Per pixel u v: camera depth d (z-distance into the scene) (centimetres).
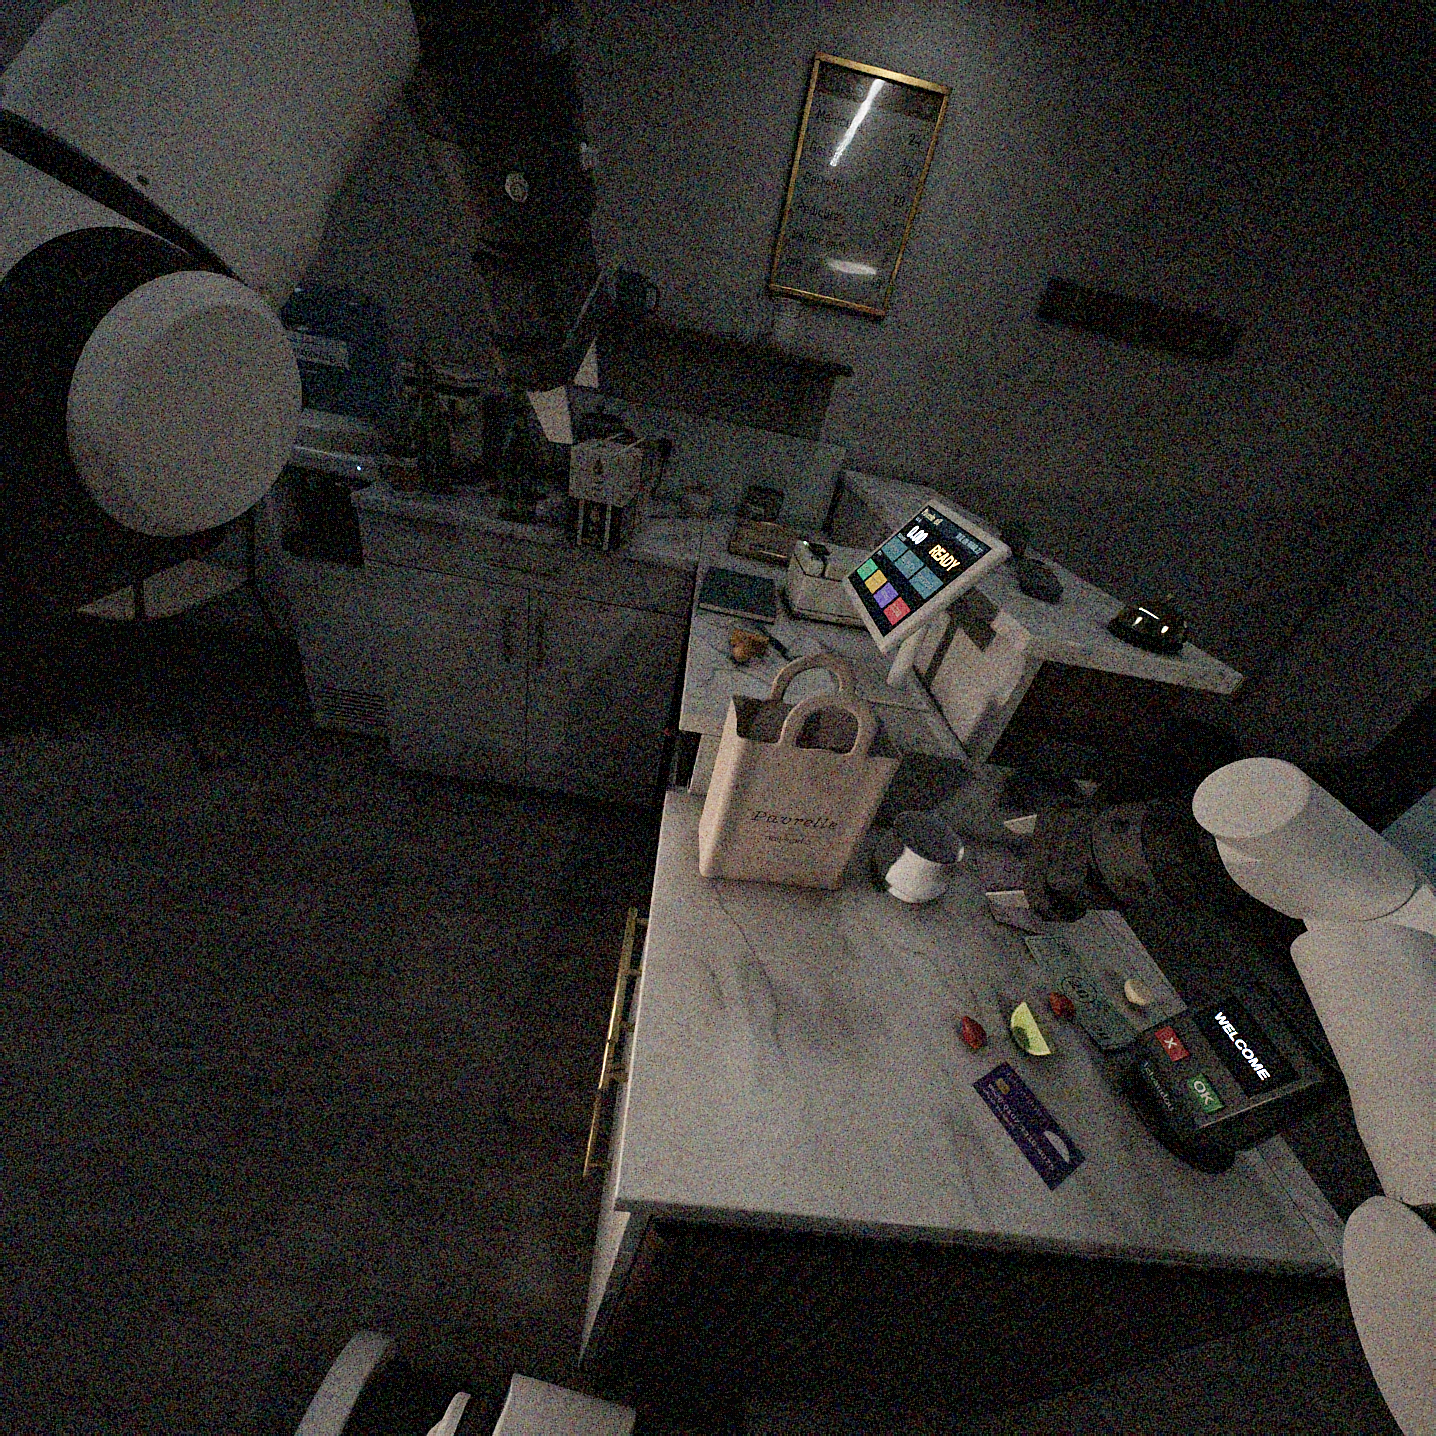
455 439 147.8
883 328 149.6
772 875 67.3
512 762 161.8
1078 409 159.0
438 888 141.2
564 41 25.5
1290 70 123.2
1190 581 185.1
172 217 16.3
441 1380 66.3
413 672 146.4
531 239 29.9
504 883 146.1
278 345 16.6
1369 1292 20.9
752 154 131.9
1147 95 125.6
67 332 12.1
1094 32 120.7
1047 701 70.4
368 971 120.9
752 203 136.6
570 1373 79.7
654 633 139.2
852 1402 75.6
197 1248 82.9
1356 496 170.1
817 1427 79.8
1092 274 142.7
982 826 82.0
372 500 121.7
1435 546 161.6
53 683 166.2
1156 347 150.8
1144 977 67.0
